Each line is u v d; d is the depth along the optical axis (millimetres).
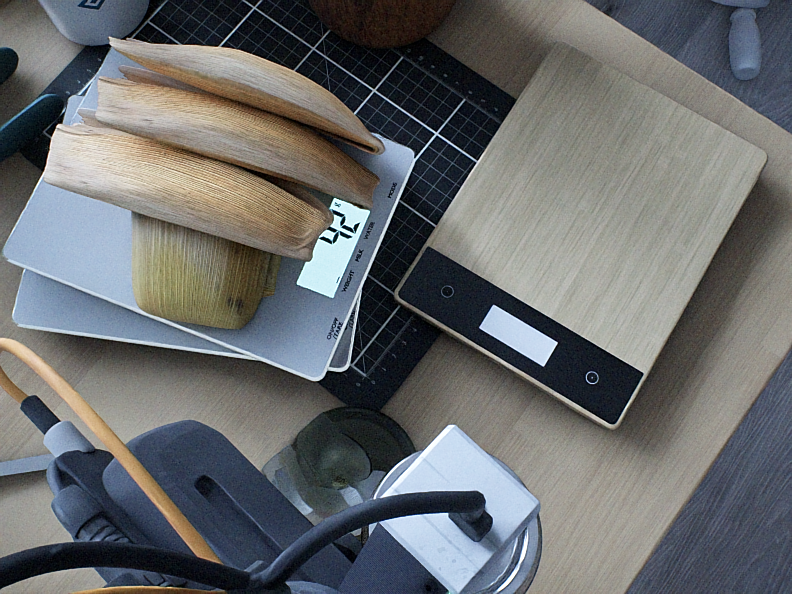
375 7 582
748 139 625
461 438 291
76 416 582
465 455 289
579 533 561
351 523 229
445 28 649
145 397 585
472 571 278
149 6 654
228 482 340
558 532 561
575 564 556
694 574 1270
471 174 597
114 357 591
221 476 340
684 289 580
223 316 538
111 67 599
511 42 646
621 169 599
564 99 610
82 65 643
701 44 1478
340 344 570
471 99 632
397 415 580
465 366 588
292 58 642
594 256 584
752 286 599
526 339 571
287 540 334
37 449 577
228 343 550
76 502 291
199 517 304
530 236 587
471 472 287
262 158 528
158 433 335
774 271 602
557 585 553
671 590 1266
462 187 595
